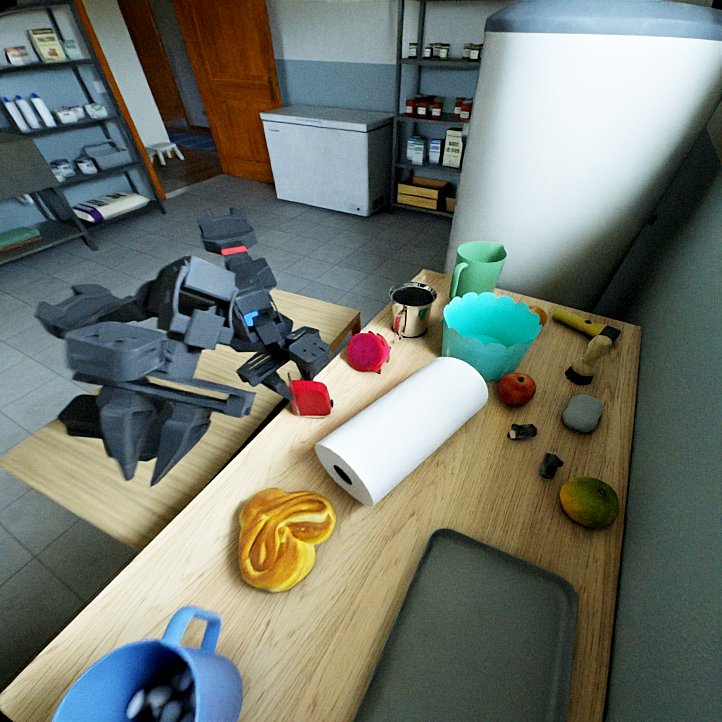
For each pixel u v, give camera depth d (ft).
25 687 1.307
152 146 15.284
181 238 10.298
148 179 10.757
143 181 11.740
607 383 2.457
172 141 18.699
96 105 9.189
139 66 14.203
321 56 10.442
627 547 1.668
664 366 2.187
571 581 1.580
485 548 1.644
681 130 2.491
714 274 2.075
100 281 8.599
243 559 1.536
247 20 10.057
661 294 2.858
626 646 1.354
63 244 10.034
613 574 1.600
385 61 9.766
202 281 1.062
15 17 7.830
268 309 3.474
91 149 10.208
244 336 3.417
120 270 8.979
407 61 8.502
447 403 1.848
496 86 2.706
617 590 1.585
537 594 1.538
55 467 2.520
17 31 8.006
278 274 8.821
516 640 1.421
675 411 1.809
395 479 1.666
